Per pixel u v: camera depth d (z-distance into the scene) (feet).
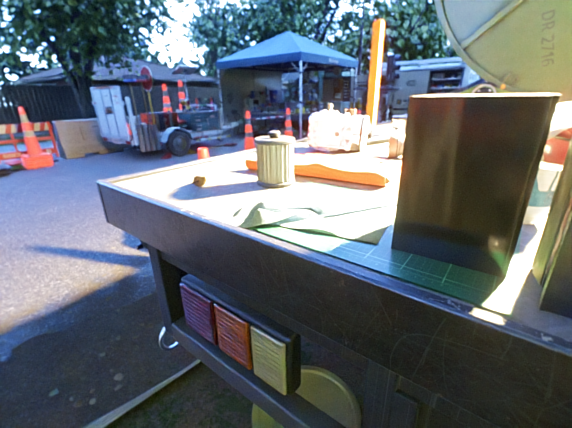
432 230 1.308
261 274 1.561
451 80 31.427
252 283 1.634
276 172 2.413
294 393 2.330
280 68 35.408
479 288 1.142
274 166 2.390
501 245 1.172
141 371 4.587
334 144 3.901
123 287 6.639
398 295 1.097
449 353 1.041
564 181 1.090
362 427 1.767
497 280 1.188
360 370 4.542
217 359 2.653
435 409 1.505
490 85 7.338
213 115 23.538
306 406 2.231
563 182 1.097
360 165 3.046
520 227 1.118
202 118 22.805
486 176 1.130
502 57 7.331
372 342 1.239
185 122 22.515
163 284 2.935
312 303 1.390
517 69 7.228
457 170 1.179
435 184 1.244
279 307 1.551
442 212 1.260
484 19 7.326
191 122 22.133
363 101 36.551
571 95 6.798
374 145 4.413
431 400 1.449
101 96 19.572
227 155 3.675
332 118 3.826
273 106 32.987
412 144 1.245
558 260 0.966
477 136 1.108
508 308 1.034
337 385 3.035
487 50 7.465
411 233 1.366
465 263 1.270
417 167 1.263
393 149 3.386
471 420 1.349
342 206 1.900
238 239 1.594
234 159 3.612
